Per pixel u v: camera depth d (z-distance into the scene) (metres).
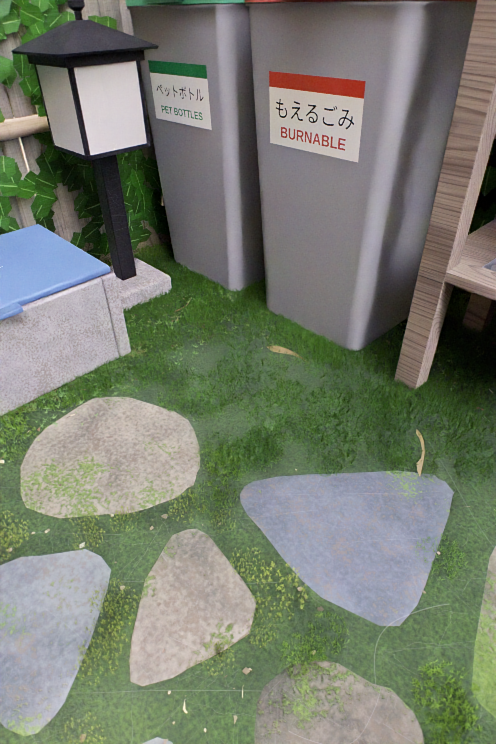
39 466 0.652
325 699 0.428
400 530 0.565
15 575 0.526
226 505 0.599
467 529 0.565
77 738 0.407
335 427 0.705
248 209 0.928
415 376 0.748
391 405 0.740
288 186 0.768
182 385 0.787
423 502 0.596
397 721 0.413
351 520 0.578
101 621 0.487
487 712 0.417
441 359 0.823
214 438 0.691
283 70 0.670
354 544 0.552
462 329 0.897
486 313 0.866
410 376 0.755
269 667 0.451
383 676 0.442
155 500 0.605
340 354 0.845
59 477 0.636
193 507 0.597
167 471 0.642
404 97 0.580
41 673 0.447
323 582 0.516
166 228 1.237
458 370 0.803
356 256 0.735
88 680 0.443
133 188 1.117
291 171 0.749
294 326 0.907
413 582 0.514
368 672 0.445
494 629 0.473
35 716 0.419
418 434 0.688
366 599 0.500
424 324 0.693
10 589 0.513
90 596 0.507
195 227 1.015
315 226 0.767
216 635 0.474
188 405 0.748
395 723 0.411
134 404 0.750
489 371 0.799
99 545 0.556
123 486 0.623
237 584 0.516
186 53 0.791
